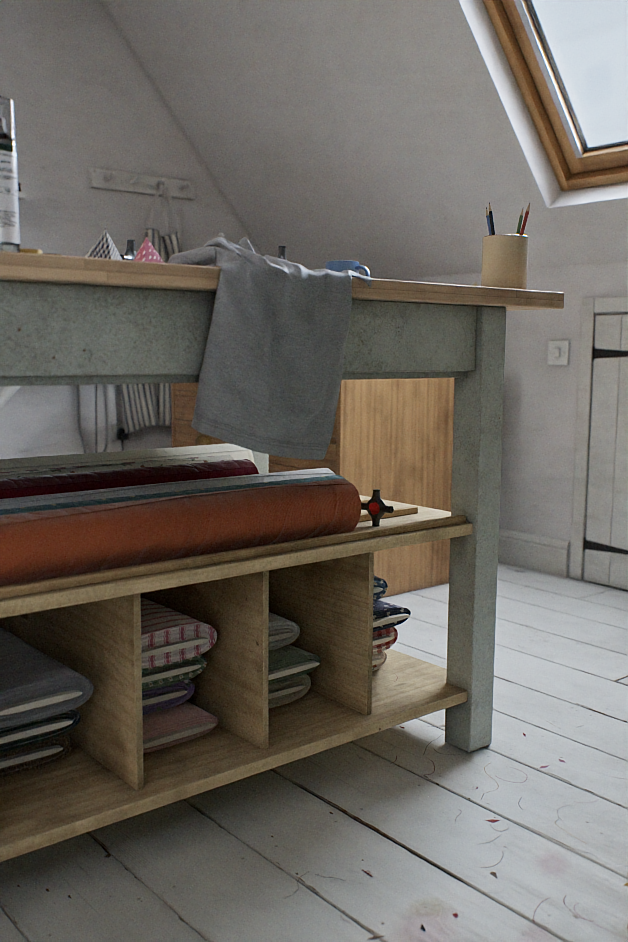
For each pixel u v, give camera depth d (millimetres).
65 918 1321
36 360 1228
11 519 1295
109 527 1363
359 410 2887
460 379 1809
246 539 1525
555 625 2756
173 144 4051
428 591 3135
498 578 3322
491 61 2863
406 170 3395
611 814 1630
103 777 1472
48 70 3669
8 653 1553
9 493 1671
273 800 1673
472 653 1842
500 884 1413
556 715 2074
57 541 1310
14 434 3740
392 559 3050
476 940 1280
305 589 1842
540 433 3389
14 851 1278
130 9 3701
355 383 2865
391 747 1899
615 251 3066
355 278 1504
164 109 4006
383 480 2985
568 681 2288
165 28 3654
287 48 3322
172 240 4053
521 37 2848
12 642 1621
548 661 2435
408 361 1663
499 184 3167
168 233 4082
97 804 1384
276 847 1515
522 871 1449
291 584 1877
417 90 3092
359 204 3696
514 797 1690
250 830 1568
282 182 3901
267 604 1550
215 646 1669
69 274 1197
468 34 2813
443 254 3602
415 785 1733
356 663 1739
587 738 1951
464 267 3581
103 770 1496
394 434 2994
